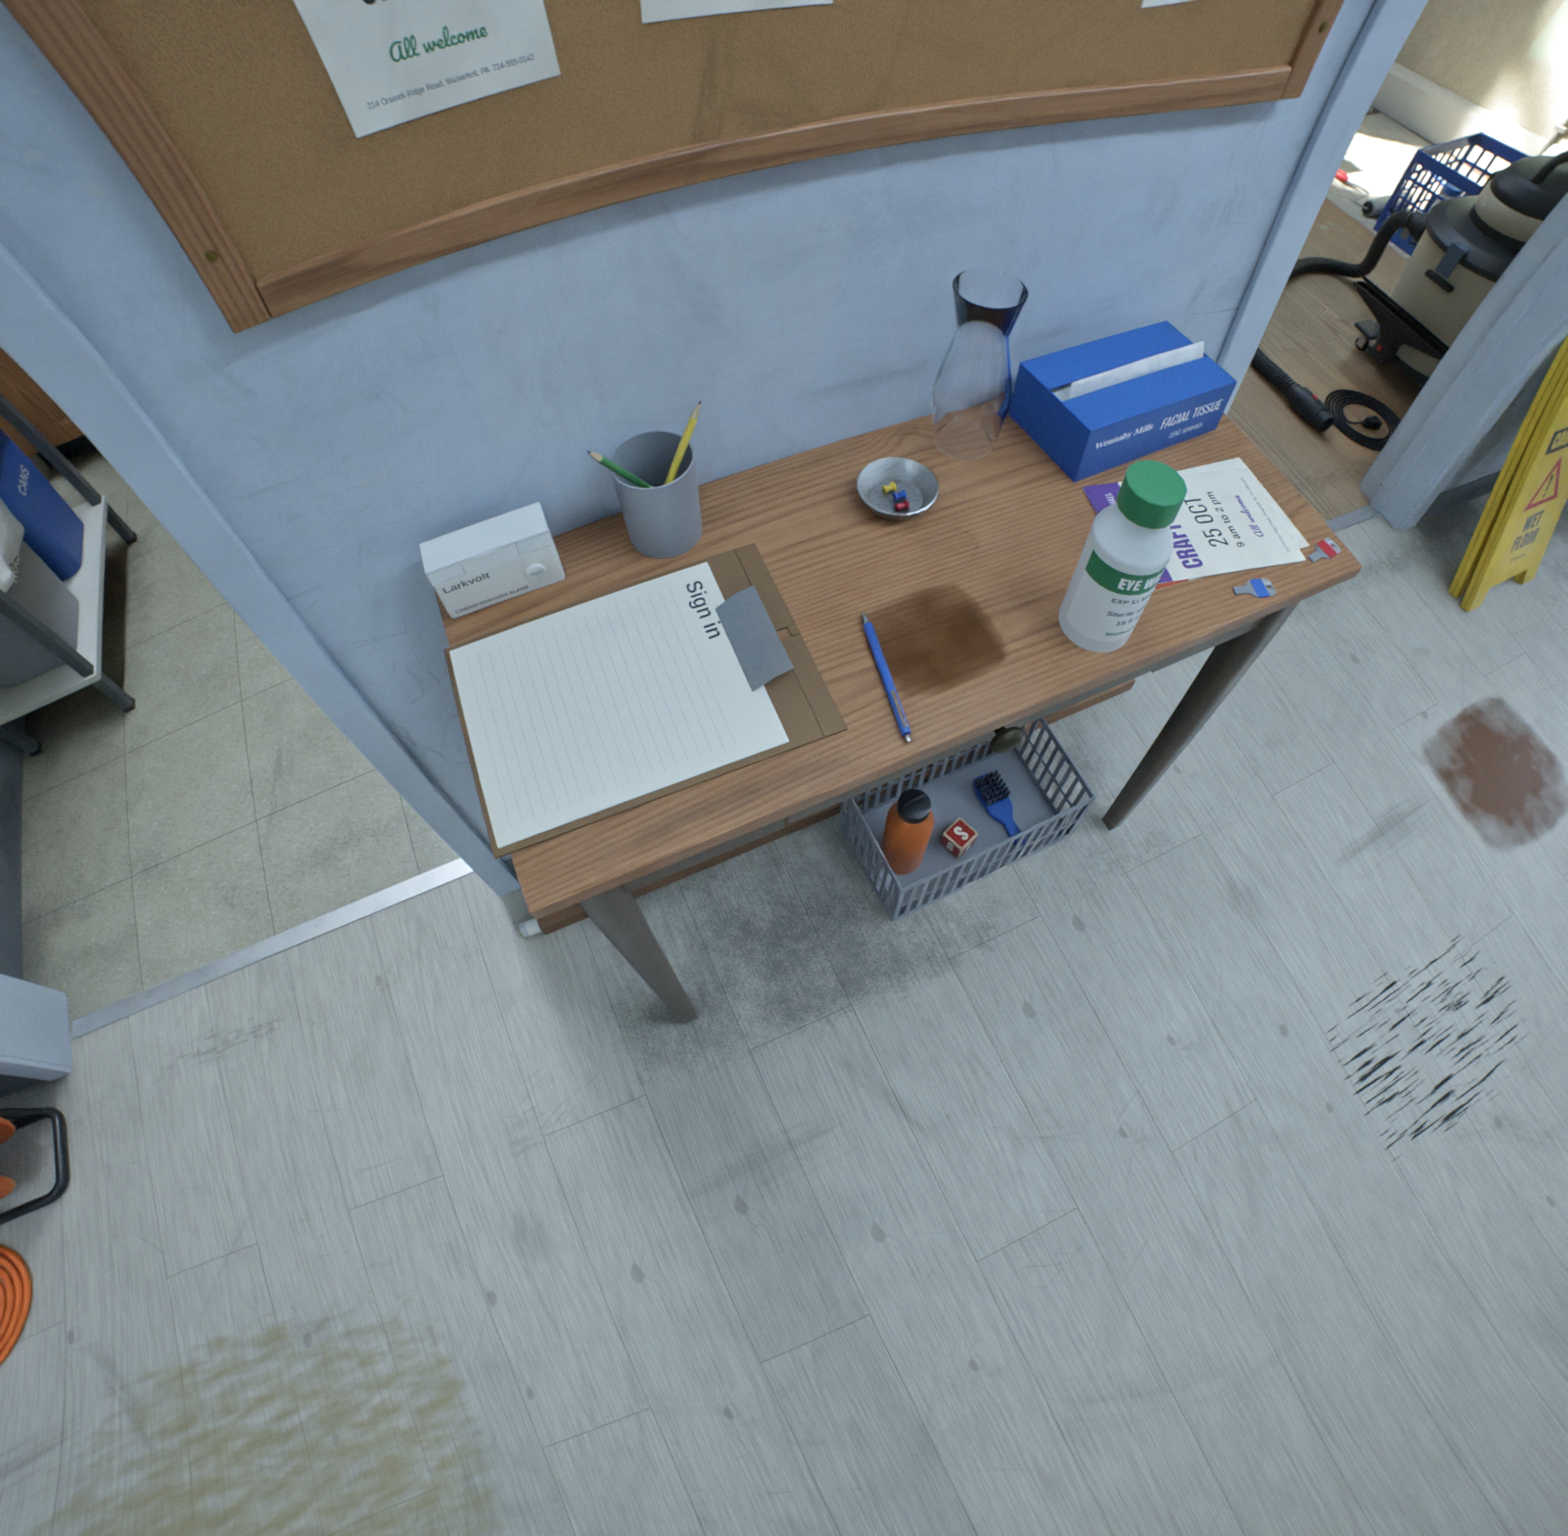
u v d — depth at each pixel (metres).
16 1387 1.113
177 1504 1.051
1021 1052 1.372
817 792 0.739
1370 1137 1.287
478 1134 1.311
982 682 0.786
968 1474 1.086
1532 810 1.553
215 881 1.495
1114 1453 1.092
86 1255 1.192
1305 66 0.672
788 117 0.571
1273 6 0.619
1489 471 1.842
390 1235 1.234
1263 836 1.534
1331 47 0.688
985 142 0.663
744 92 0.541
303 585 0.767
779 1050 1.377
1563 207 1.267
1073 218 0.772
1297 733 1.631
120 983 1.402
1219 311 0.975
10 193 0.418
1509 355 1.437
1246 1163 1.280
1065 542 0.860
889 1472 1.090
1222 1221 1.241
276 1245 1.216
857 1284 1.217
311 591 0.778
